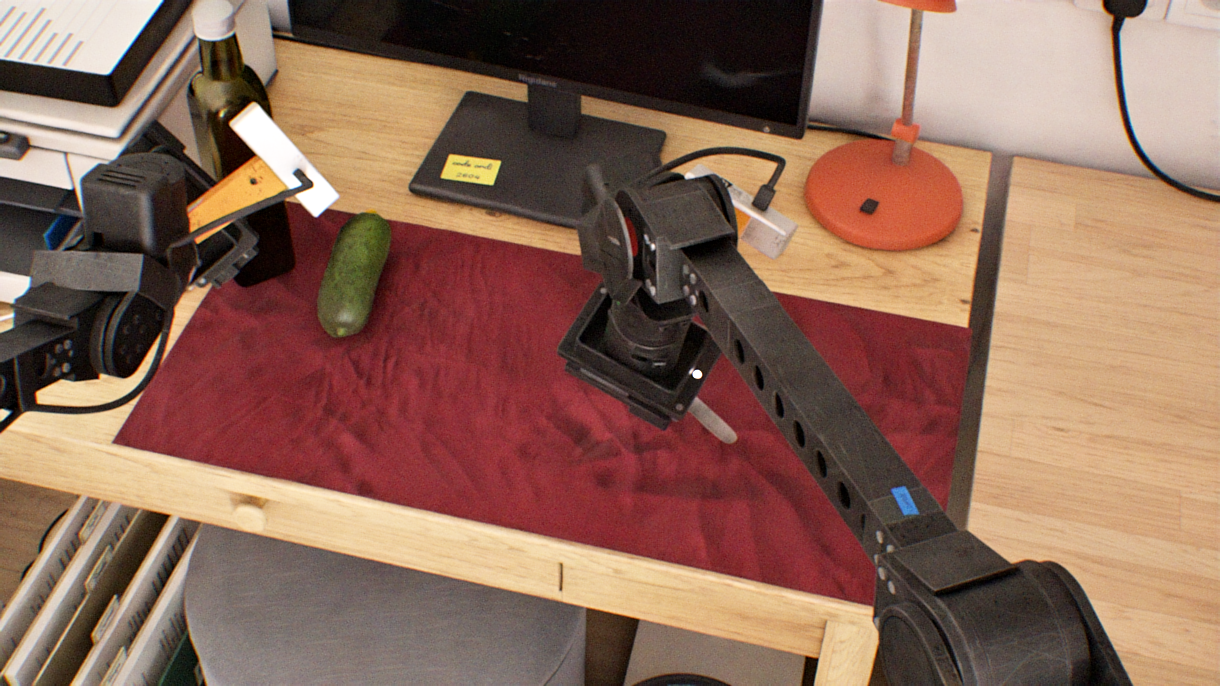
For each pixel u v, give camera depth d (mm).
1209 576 1237
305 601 1639
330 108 1619
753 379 932
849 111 1619
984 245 1695
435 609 1635
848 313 1428
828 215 1496
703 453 1311
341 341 1390
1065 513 1277
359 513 1279
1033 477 1302
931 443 1324
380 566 1671
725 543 1247
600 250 1082
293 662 1592
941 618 725
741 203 1210
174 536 1913
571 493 1279
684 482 1289
